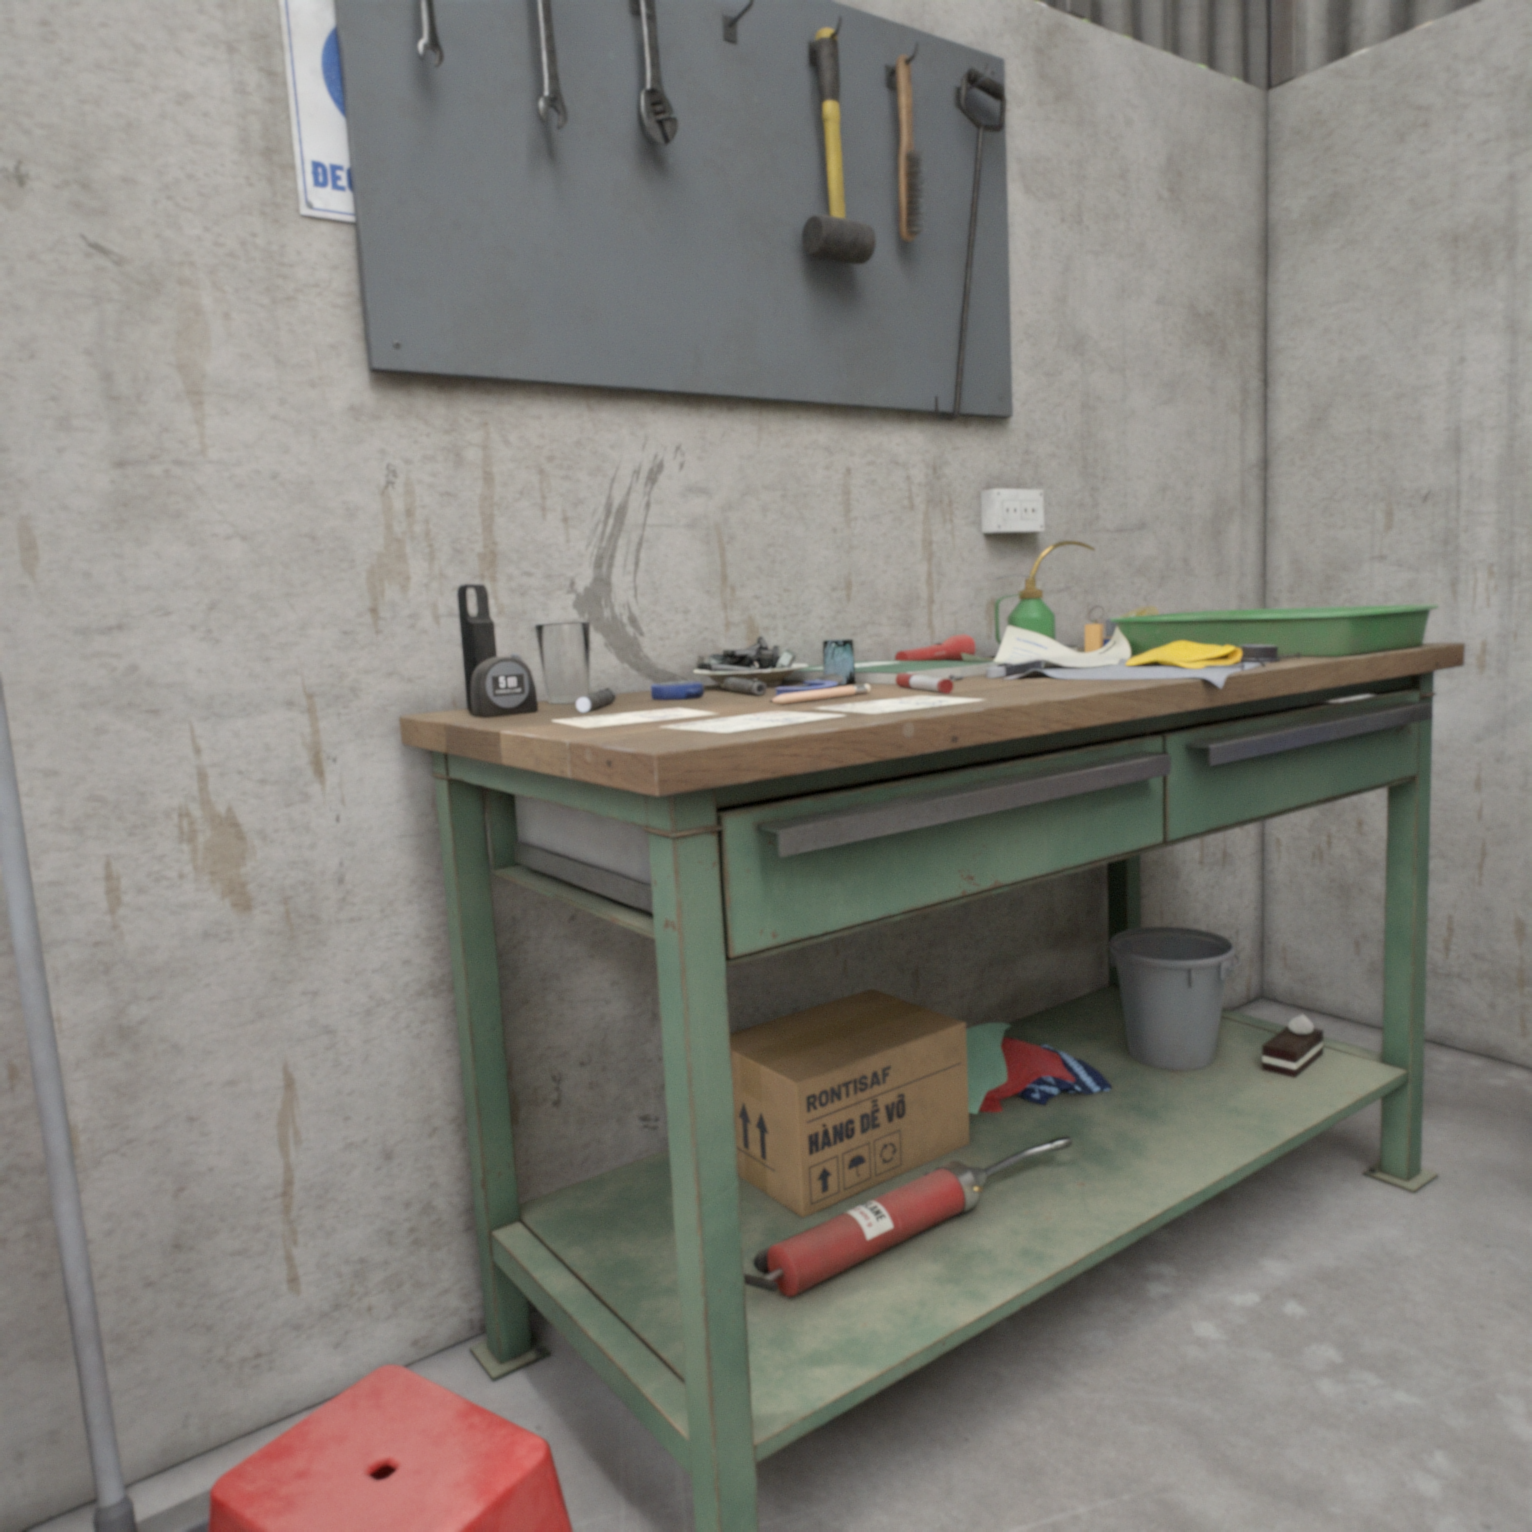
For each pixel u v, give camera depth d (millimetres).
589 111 1481
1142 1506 1205
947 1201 1397
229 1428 1368
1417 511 2241
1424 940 1771
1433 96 2130
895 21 1792
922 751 1071
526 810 1347
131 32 1199
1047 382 2060
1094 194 2094
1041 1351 1458
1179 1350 1446
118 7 1190
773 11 1632
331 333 1338
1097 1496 1221
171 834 1281
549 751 1058
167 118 1224
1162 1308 1532
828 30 1640
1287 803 1504
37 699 1196
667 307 1570
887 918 1107
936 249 1849
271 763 1337
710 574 1672
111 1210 1275
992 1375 1418
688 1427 1063
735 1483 1046
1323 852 2481
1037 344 2037
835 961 1872
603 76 1488
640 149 1527
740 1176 1556
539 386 1494
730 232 1619
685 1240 1022
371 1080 1436
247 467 1297
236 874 1324
